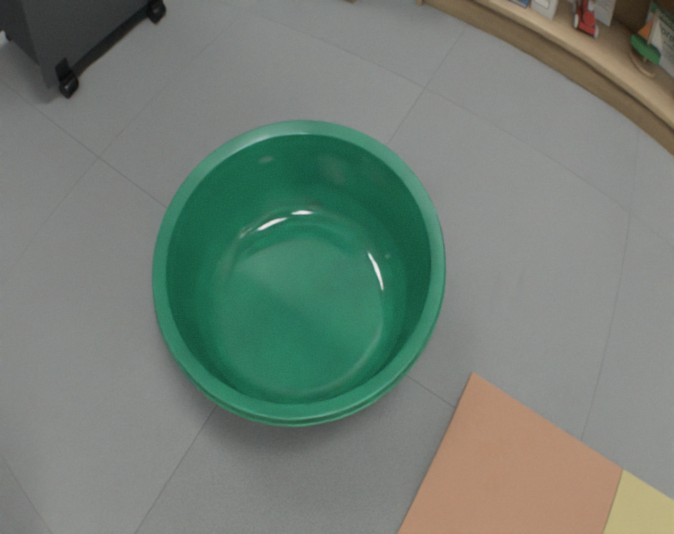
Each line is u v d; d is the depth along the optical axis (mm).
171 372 696
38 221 836
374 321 726
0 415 642
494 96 985
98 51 1099
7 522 552
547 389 677
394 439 650
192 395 680
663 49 936
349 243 792
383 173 730
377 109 957
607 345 707
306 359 698
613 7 978
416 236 691
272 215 809
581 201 850
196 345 633
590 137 938
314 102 968
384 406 673
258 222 802
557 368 693
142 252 798
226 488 617
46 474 605
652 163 913
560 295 754
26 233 823
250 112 956
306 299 744
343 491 617
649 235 814
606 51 963
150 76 1028
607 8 994
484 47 1073
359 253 783
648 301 743
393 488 618
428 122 941
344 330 719
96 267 784
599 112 982
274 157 767
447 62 1037
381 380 556
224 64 1036
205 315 711
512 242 804
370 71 1016
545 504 589
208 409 670
